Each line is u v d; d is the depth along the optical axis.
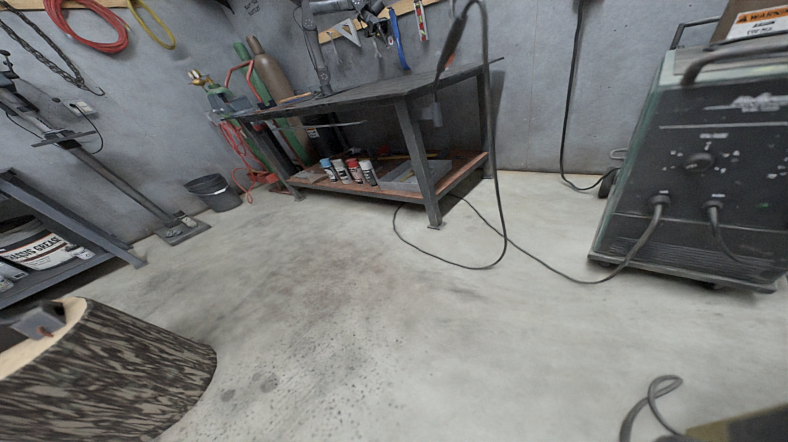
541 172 1.775
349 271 1.296
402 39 1.601
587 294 0.927
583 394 0.683
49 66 1.604
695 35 1.019
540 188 1.602
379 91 1.064
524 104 1.517
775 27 0.738
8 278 1.559
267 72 2.162
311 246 1.564
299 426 0.754
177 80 2.082
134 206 2.095
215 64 2.234
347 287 1.202
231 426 0.791
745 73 0.461
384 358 0.876
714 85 0.475
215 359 1.003
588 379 0.709
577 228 1.229
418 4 1.378
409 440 0.675
